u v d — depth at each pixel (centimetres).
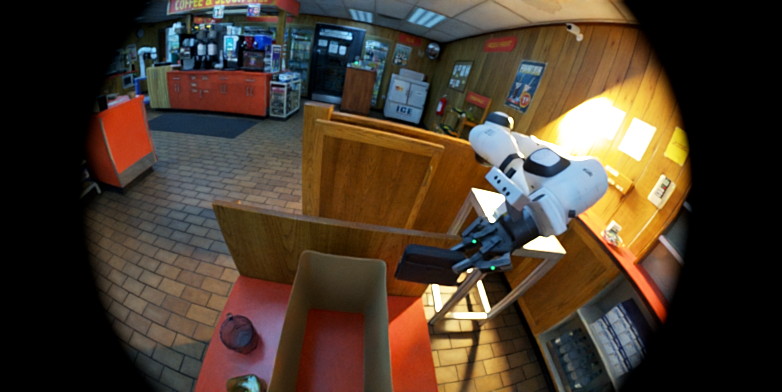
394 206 142.7
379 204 141.5
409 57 492.4
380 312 39.0
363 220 149.8
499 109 234.3
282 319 51.0
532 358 102.8
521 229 31.4
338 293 51.3
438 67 483.2
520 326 124.2
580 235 94.9
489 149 55.9
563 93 139.7
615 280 71.7
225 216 43.3
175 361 58.3
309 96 535.0
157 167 165.5
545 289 111.3
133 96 107.7
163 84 260.3
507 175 30.2
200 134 247.8
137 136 124.8
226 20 378.7
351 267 44.3
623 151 88.9
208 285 99.3
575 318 102.1
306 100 528.1
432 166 124.9
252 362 38.8
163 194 140.7
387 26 435.0
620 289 77.6
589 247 87.5
